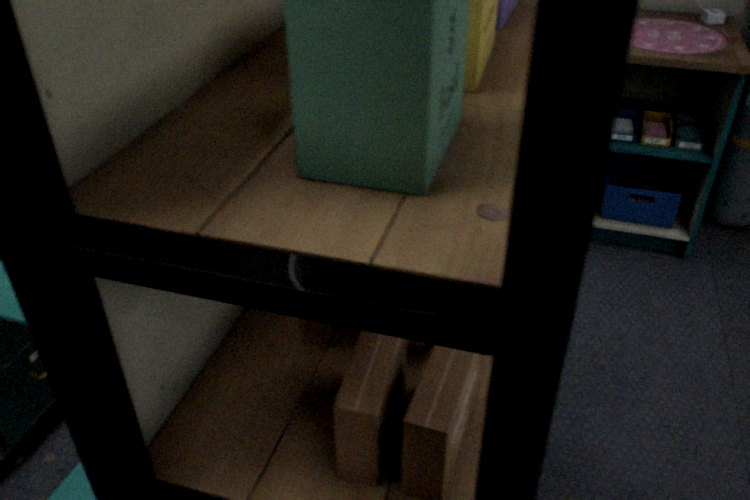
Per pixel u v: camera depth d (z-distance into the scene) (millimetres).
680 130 2779
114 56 541
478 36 623
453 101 549
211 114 617
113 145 558
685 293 2738
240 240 454
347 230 462
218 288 429
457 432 635
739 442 2135
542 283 351
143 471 626
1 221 448
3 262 471
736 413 2231
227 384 753
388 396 638
